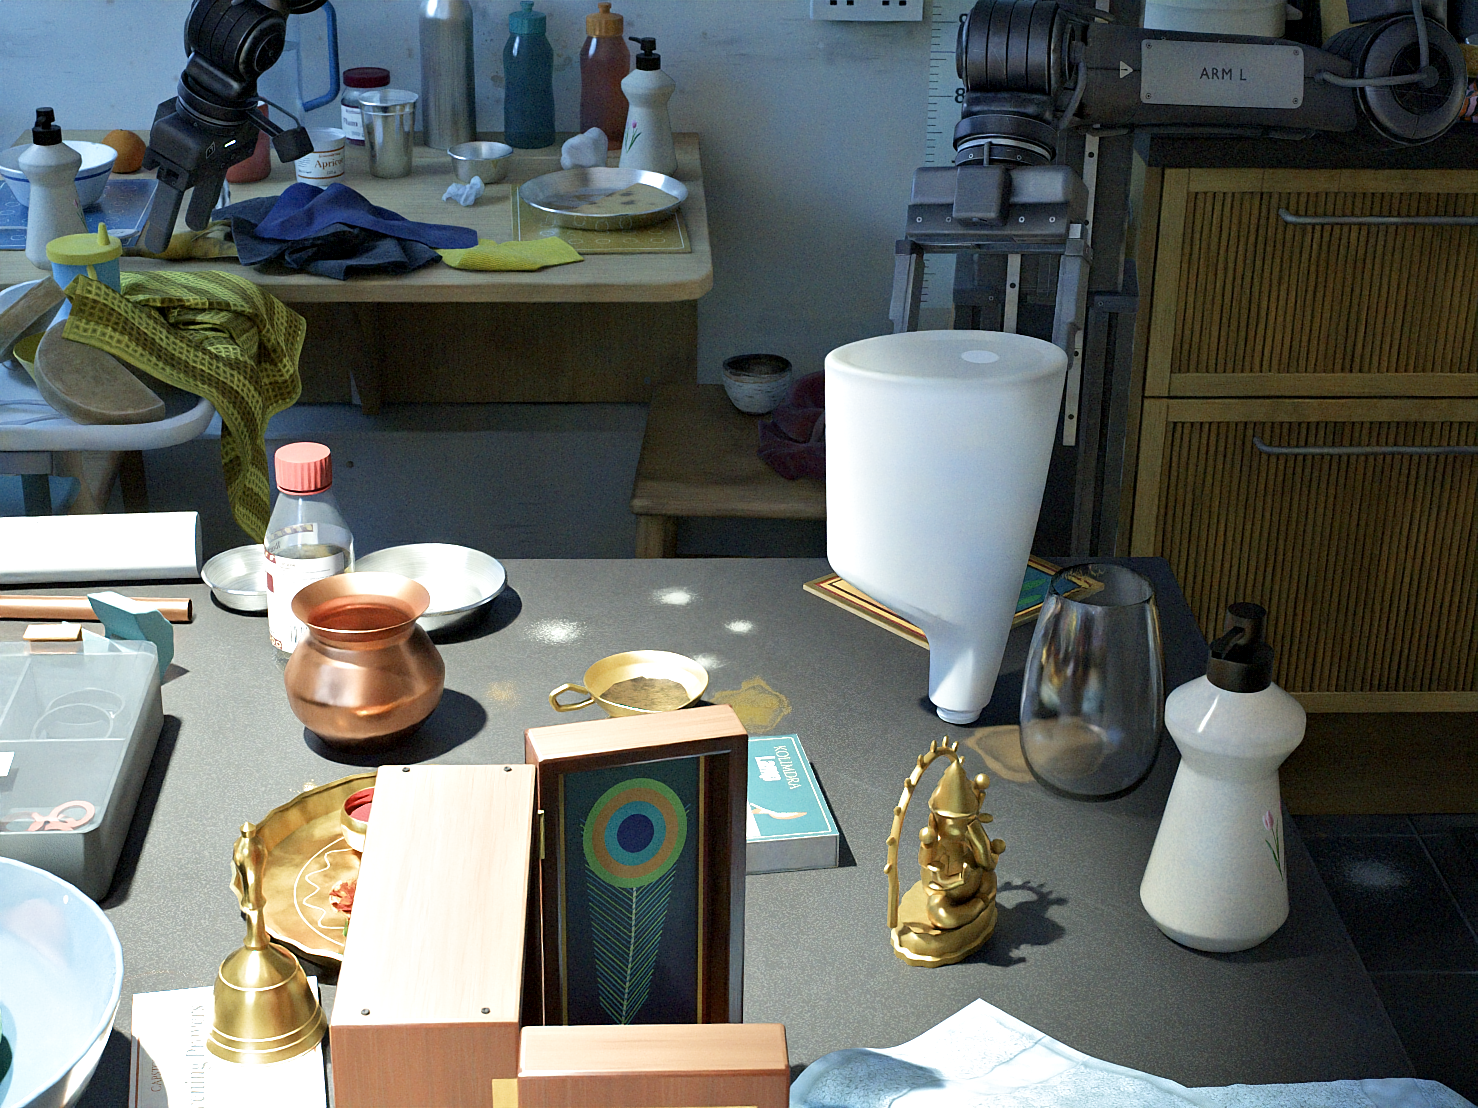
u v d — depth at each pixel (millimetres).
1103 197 2096
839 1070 1072
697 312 3361
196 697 1431
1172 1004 1162
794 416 2967
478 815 951
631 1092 804
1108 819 1319
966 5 3219
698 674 1402
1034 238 1590
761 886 1252
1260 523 2891
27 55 3194
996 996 1165
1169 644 1515
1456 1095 1099
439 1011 832
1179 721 1165
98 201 2917
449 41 3106
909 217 1616
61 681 1384
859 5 3180
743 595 1570
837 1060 1078
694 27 3217
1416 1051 2660
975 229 1596
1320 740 3073
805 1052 1122
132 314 2245
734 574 1599
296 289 2668
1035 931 1217
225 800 1322
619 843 1047
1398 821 3111
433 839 935
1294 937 1216
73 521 1557
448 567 1576
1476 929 2884
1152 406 2816
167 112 2132
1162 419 2823
